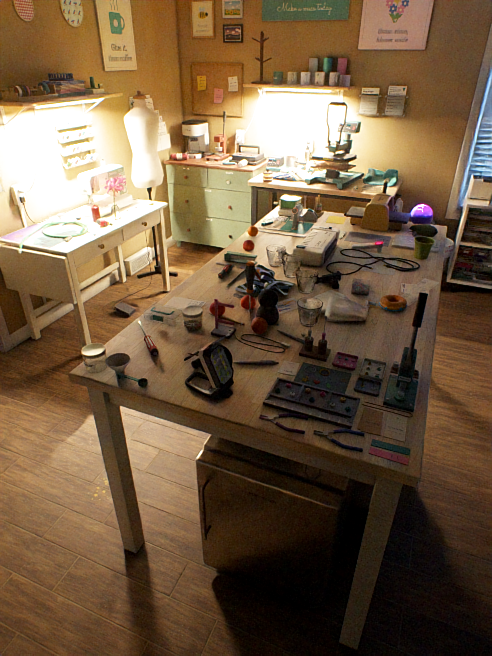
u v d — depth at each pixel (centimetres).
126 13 338.2
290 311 166.0
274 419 116.7
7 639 153.0
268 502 138.0
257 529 147.1
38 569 173.8
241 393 125.6
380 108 372.2
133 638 153.5
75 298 271.0
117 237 300.8
